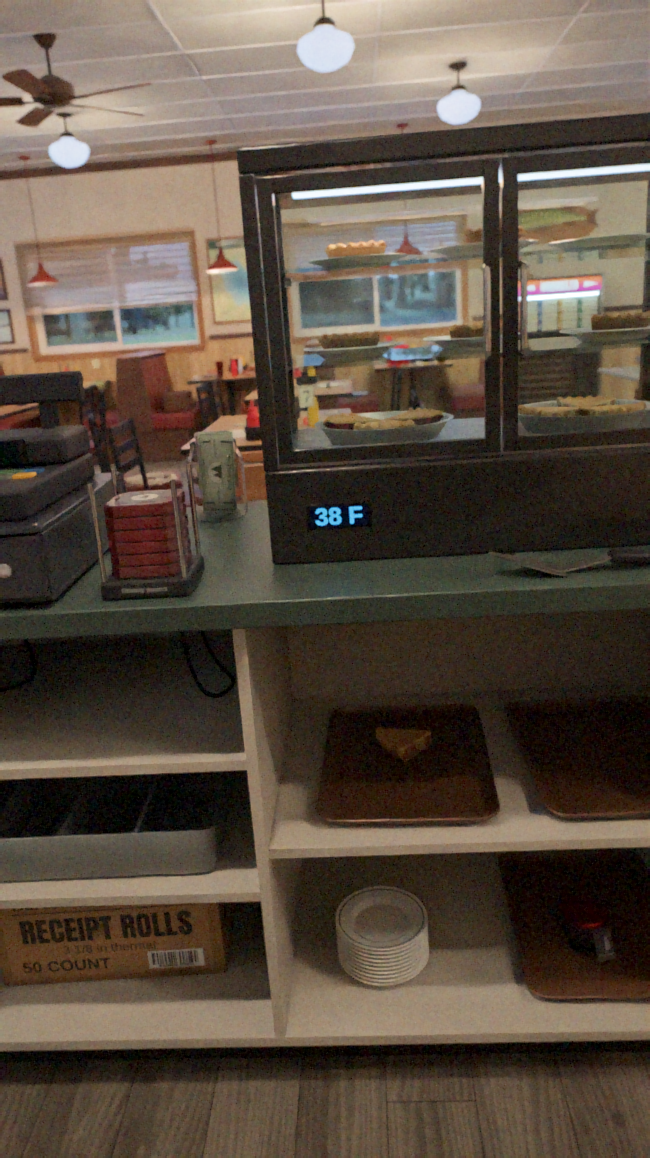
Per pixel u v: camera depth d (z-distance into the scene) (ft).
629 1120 4.494
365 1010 4.825
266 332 4.021
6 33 15.552
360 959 4.931
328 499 4.244
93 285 29.191
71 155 21.461
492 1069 4.850
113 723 4.732
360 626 5.900
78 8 14.595
